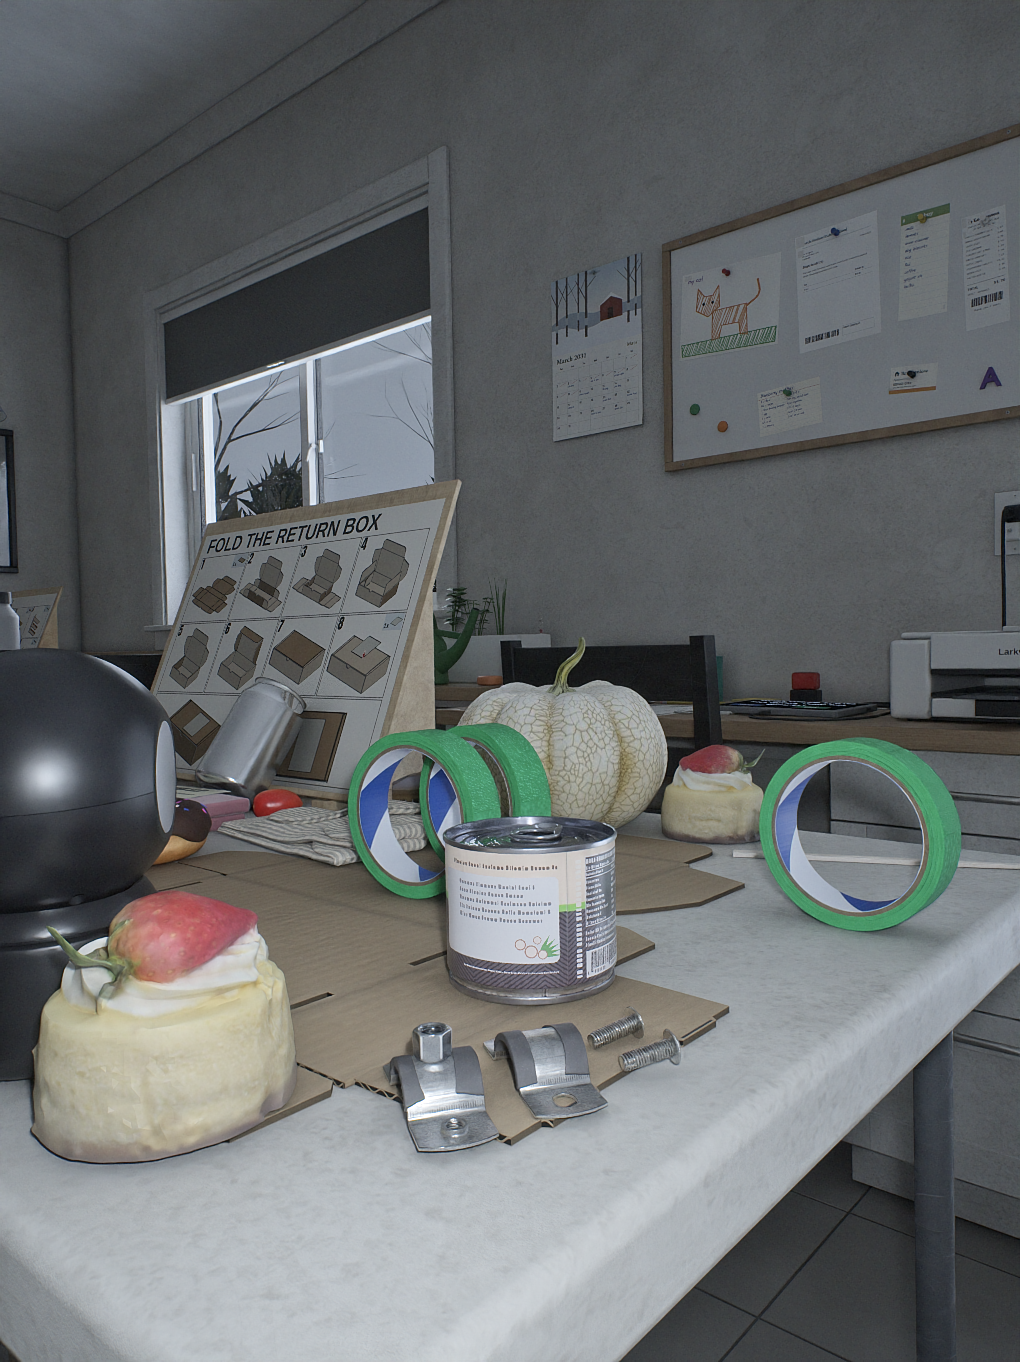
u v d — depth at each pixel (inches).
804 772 20.01
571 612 96.81
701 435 86.31
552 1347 8.87
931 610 74.29
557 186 96.12
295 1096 12.29
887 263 75.29
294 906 21.45
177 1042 10.97
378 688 35.44
